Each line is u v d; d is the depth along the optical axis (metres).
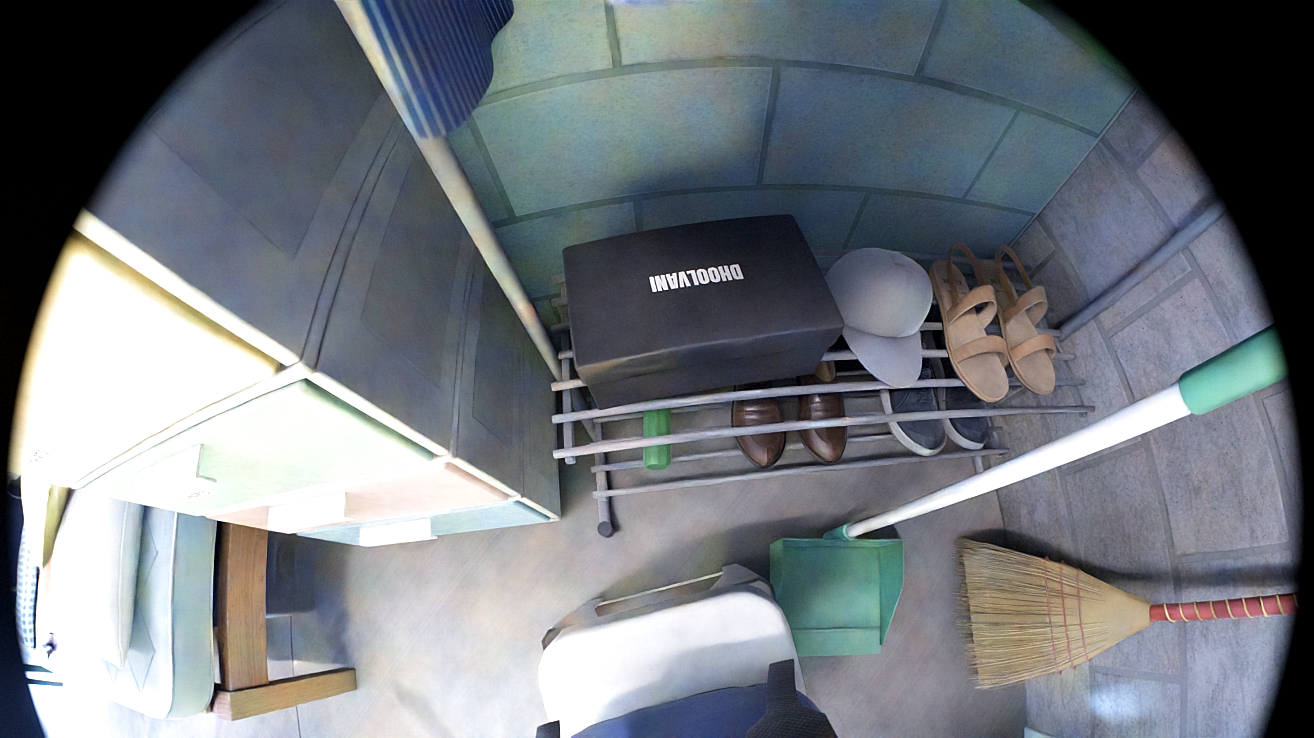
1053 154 0.354
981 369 0.459
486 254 0.319
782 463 0.834
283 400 0.225
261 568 0.599
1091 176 0.340
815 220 0.577
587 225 0.567
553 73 0.317
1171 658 0.342
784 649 0.370
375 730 0.778
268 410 0.231
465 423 0.440
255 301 0.160
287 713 0.796
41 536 0.275
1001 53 0.236
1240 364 0.080
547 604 0.811
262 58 0.106
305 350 0.206
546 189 0.485
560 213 0.535
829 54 0.297
